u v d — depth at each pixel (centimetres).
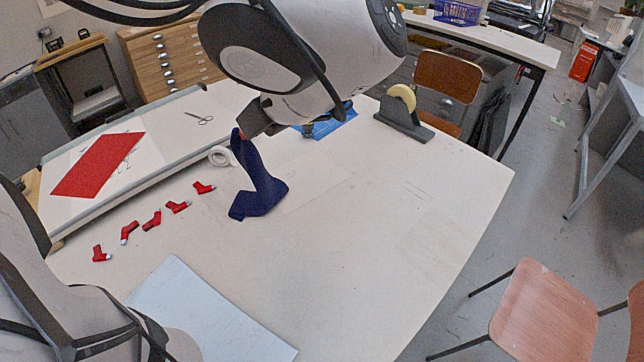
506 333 60.2
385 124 84.0
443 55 126.0
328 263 49.0
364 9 16.7
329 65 20.7
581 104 284.3
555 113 255.4
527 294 67.9
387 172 67.1
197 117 80.9
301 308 42.7
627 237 123.1
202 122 79.2
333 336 39.1
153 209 58.8
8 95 133.1
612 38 417.7
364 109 91.3
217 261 49.2
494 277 117.2
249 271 47.8
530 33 198.9
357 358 36.4
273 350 36.7
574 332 55.9
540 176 172.0
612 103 168.1
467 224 54.3
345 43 18.4
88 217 51.9
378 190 62.5
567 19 785.7
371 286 45.3
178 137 73.6
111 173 62.0
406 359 94.0
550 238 130.8
